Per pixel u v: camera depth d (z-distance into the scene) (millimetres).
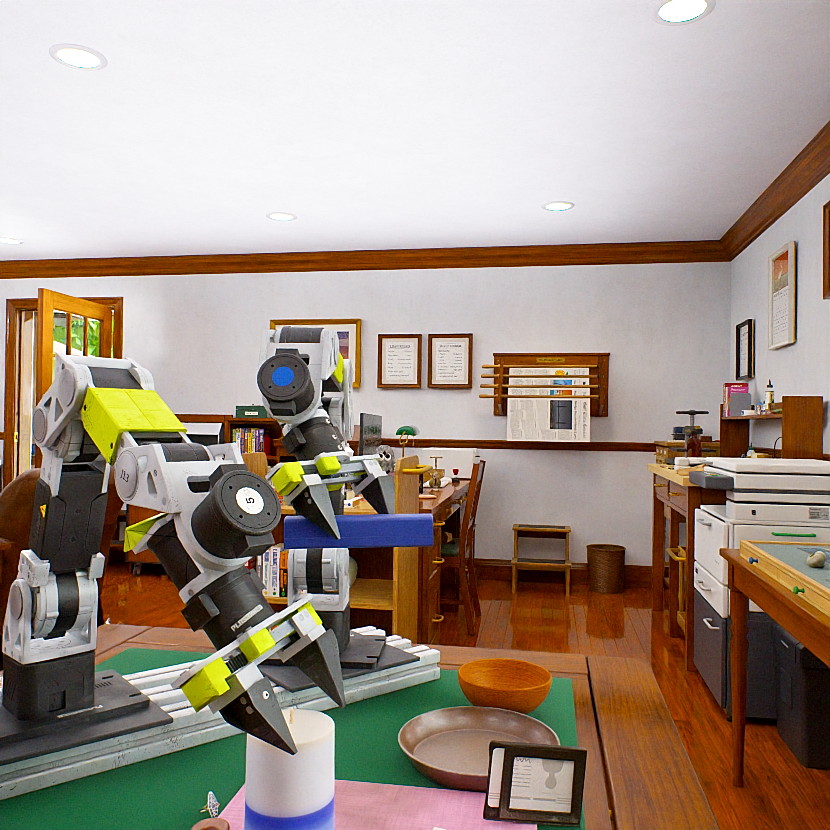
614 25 2395
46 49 2598
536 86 2834
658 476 4464
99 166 3792
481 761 813
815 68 2664
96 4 2312
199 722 855
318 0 2275
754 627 2831
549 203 4307
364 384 5641
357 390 5650
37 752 732
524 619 4344
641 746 869
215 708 564
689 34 2444
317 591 1025
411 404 5576
